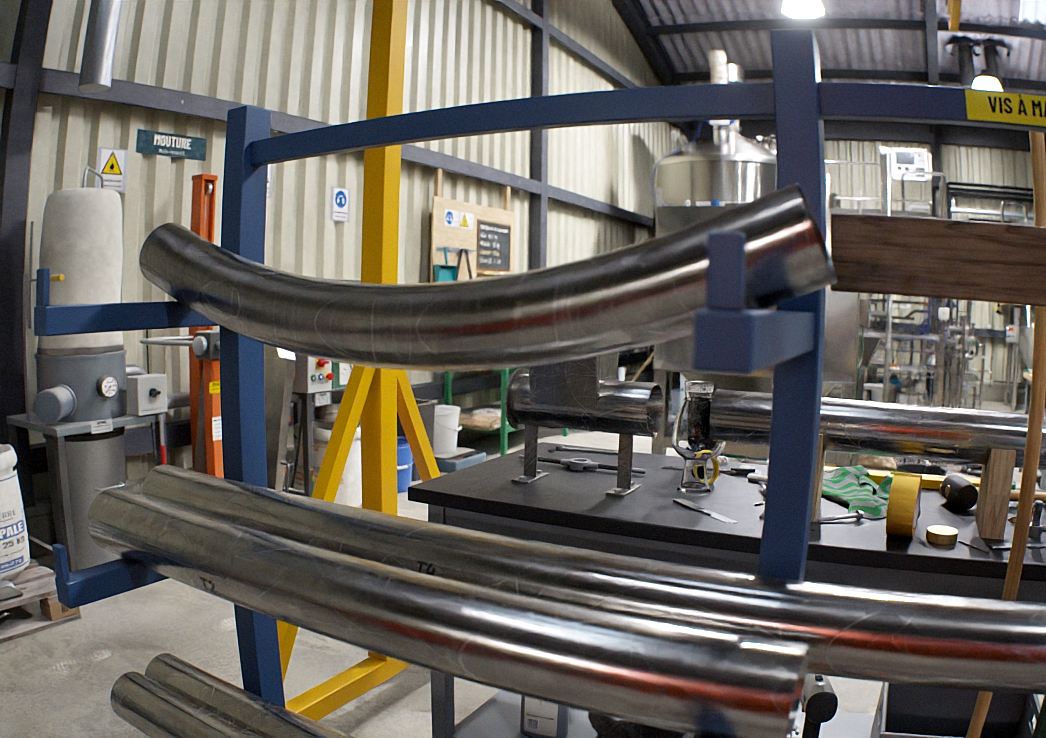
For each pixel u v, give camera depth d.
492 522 1.559
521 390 1.644
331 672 2.386
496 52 6.693
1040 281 0.708
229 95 4.166
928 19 7.561
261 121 1.198
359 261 5.359
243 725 1.163
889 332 6.410
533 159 7.407
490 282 0.820
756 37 9.526
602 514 1.423
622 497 1.548
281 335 0.951
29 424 2.828
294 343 0.948
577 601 0.850
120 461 3.106
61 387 2.801
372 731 2.034
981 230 0.738
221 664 2.362
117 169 3.514
